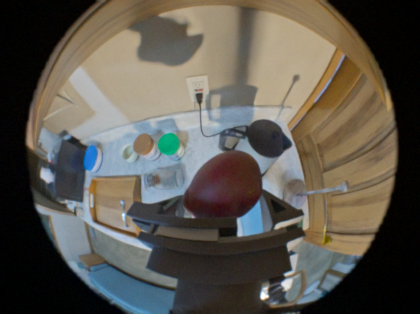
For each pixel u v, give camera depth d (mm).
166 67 272
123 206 398
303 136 561
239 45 227
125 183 446
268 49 228
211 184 83
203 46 228
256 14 128
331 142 341
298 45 185
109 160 509
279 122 548
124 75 250
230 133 302
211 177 85
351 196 183
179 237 53
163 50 218
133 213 67
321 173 409
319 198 396
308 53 198
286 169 449
